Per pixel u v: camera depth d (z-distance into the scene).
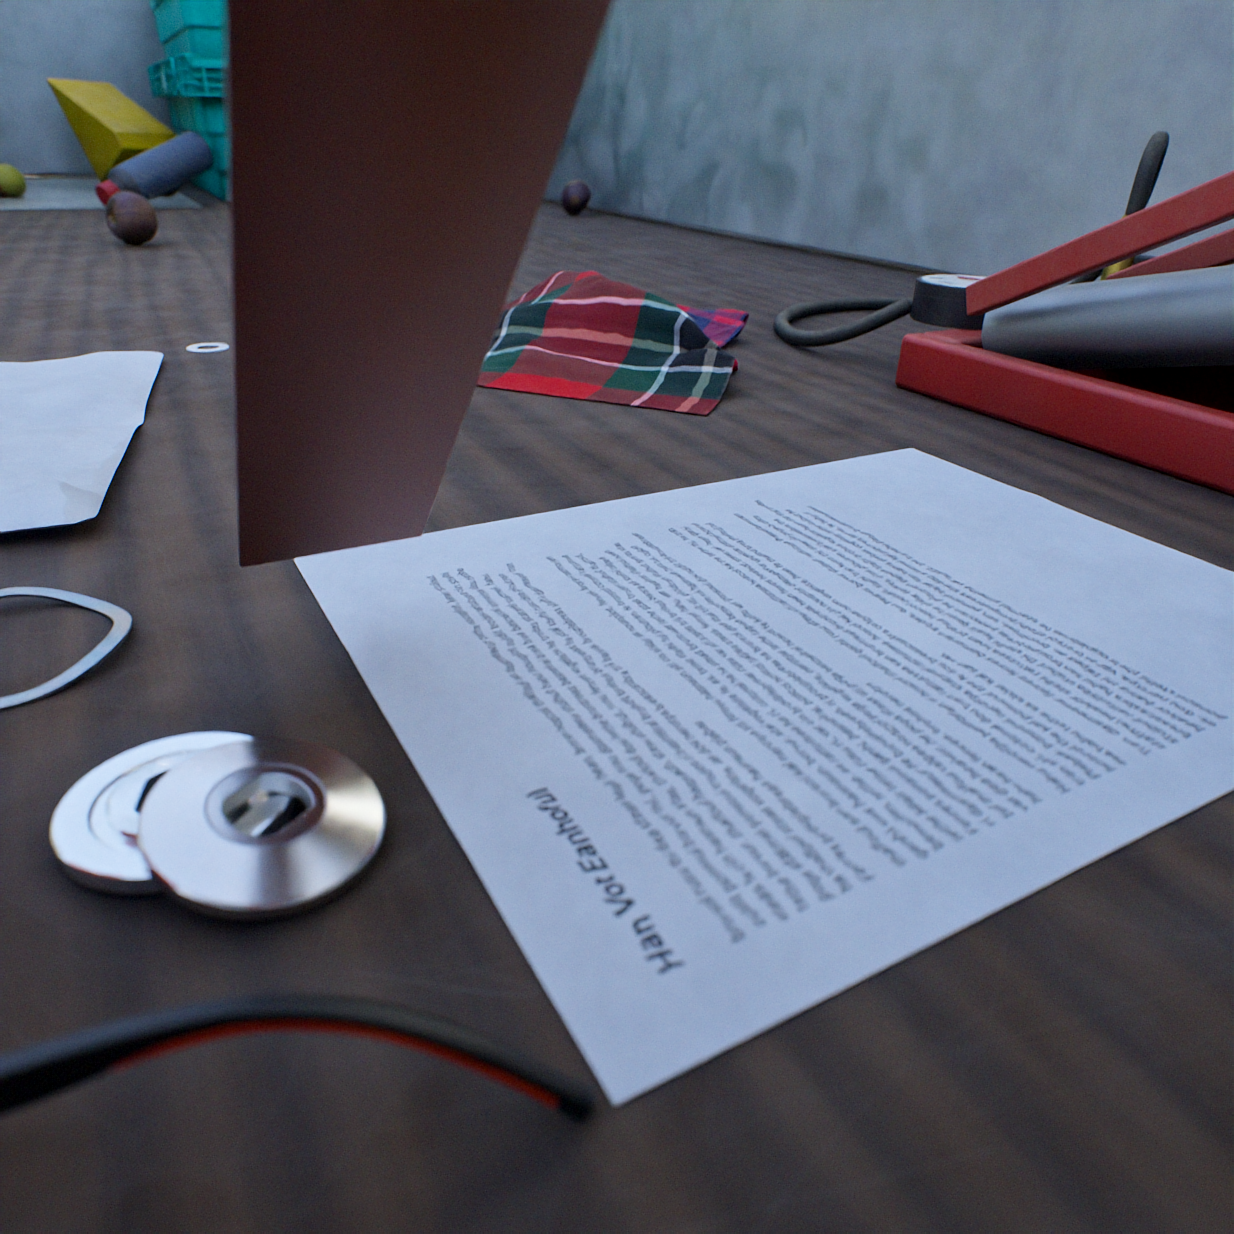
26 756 0.206
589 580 0.292
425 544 0.313
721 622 0.270
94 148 1.623
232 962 0.158
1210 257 0.474
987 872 0.181
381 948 0.161
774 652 0.255
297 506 0.216
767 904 0.172
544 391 0.492
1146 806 0.201
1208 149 0.689
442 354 0.180
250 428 0.181
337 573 0.291
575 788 0.200
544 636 0.259
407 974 0.157
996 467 0.405
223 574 0.290
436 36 0.116
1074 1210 0.125
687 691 0.236
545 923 0.167
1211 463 0.382
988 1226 0.123
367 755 0.210
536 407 0.468
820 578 0.298
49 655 0.244
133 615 0.265
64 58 1.778
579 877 0.177
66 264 0.844
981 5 0.825
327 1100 0.136
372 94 0.121
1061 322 0.448
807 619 0.273
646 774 0.205
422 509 0.241
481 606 0.274
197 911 0.168
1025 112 0.810
